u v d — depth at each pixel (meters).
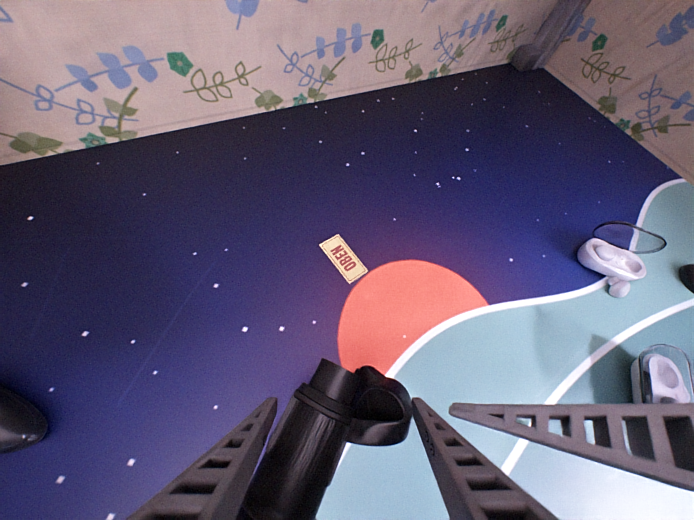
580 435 0.081
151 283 0.272
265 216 0.327
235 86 0.361
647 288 0.362
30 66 0.257
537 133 0.491
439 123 0.462
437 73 0.521
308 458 0.095
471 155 0.436
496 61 0.576
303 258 0.309
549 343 0.305
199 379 0.240
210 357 0.250
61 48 0.257
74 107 0.298
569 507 0.237
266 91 0.387
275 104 0.410
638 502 0.246
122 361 0.238
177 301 0.268
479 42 0.509
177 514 0.066
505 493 0.071
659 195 0.459
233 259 0.296
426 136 0.441
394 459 0.234
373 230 0.341
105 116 0.318
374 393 0.125
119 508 0.196
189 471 0.077
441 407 0.258
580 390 0.286
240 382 0.244
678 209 0.449
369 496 0.220
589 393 0.285
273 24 0.325
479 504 0.068
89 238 0.284
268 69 0.364
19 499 0.191
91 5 0.245
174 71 0.315
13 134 0.291
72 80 0.279
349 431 0.105
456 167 0.417
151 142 0.354
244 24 0.311
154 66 0.302
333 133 0.412
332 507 0.214
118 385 0.230
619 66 0.509
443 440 0.095
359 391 0.124
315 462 0.096
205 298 0.273
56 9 0.237
